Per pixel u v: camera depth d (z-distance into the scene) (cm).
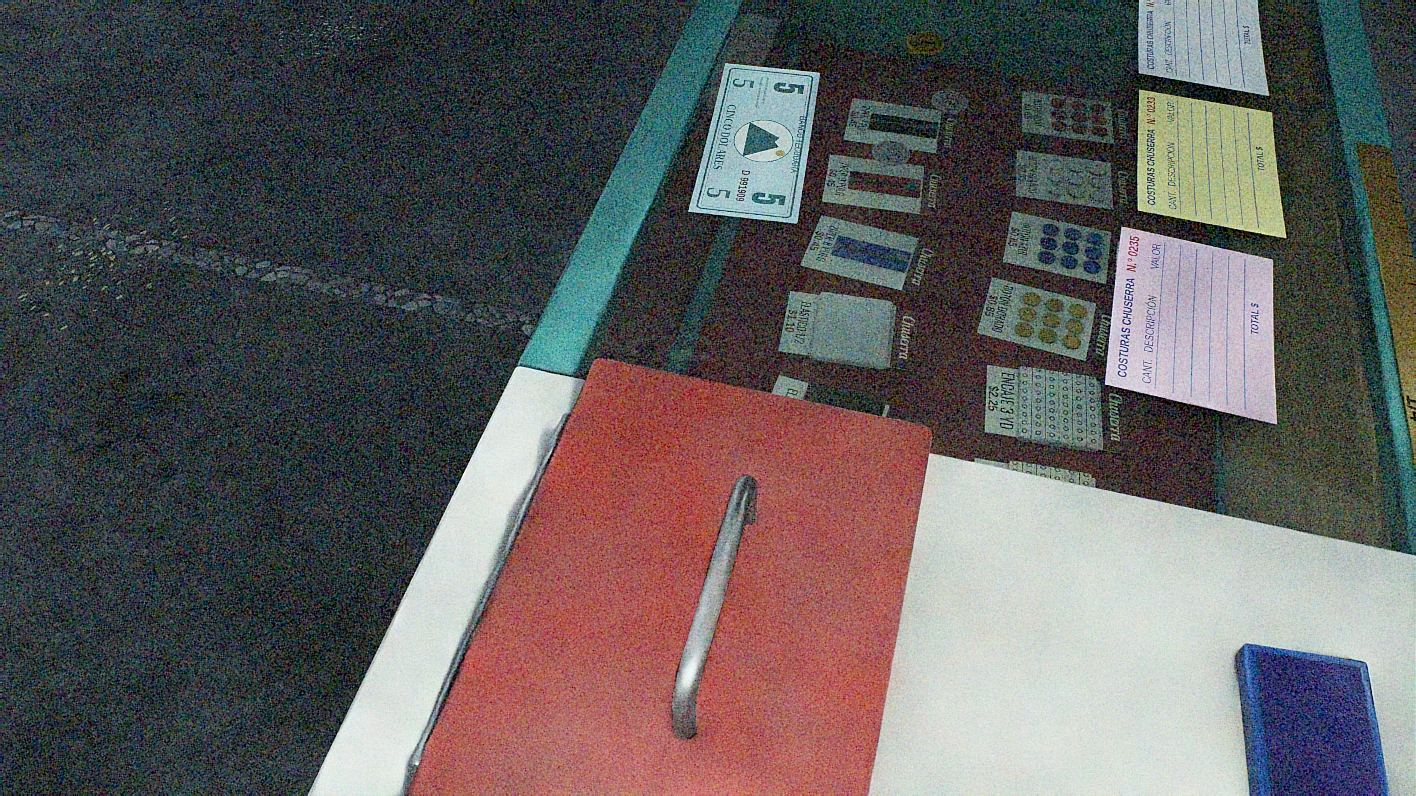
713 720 38.5
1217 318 62.1
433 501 156.6
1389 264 64.8
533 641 40.3
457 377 171.1
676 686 36.2
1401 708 47.3
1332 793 43.6
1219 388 58.7
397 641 49.2
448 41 228.6
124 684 138.5
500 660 39.8
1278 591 51.0
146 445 162.4
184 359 173.1
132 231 191.9
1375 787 43.7
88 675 139.2
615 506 44.1
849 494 44.5
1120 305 62.7
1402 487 54.9
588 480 44.8
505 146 206.8
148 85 219.2
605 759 37.6
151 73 221.8
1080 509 53.9
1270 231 66.5
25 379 170.3
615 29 231.6
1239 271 64.3
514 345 175.3
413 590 50.8
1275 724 45.5
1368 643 49.3
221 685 138.6
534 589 41.7
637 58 224.9
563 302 62.4
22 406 166.9
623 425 46.6
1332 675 46.9
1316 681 46.7
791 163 70.3
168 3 238.5
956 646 49.2
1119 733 46.7
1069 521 53.4
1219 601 50.7
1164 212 67.5
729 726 38.3
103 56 225.8
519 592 41.6
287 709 136.8
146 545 151.5
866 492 44.6
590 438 46.2
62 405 167.1
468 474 55.0
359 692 47.7
